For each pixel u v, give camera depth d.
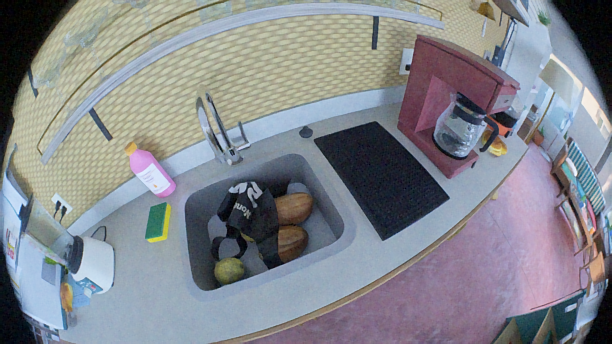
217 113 0.417
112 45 0.172
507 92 0.230
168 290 0.349
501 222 1.245
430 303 1.010
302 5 0.204
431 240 0.387
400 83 0.653
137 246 0.413
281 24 0.355
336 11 0.227
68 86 0.137
